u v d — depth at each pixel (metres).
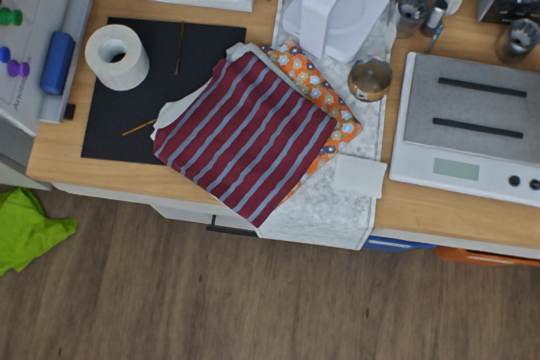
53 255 1.531
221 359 1.447
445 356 1.432
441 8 0.749
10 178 1.399
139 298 1.493
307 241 0.941
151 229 1.541
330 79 0.793
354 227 0.755
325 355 1.441
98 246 1.533
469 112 0.749
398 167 0.738
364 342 1.447
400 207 0.747
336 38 0.780
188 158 0.749
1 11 0.629
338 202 0.745
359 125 0.755
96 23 0.833
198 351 1.454
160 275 1.507
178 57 0.805
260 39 0.818
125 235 1.539
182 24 0.820
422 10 0.777
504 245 0.800
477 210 0.742
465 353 1.432
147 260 1.519
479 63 0.774
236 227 1.472
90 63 0.756
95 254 1.528
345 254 1.507
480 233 0.734
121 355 1.457
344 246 0.934
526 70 0.792
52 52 0.748
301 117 0.741
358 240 0.853
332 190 0.750
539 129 0.740
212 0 0.814
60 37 0.753
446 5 0.750
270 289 1.489
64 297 1.500
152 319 1.478
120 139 0.780
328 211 0.742
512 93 0.749
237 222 1.388
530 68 0.793
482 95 0.755
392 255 1.502
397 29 0.790
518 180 0.729
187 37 0.818
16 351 1.468
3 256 1.520
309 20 0.719
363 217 0.740
